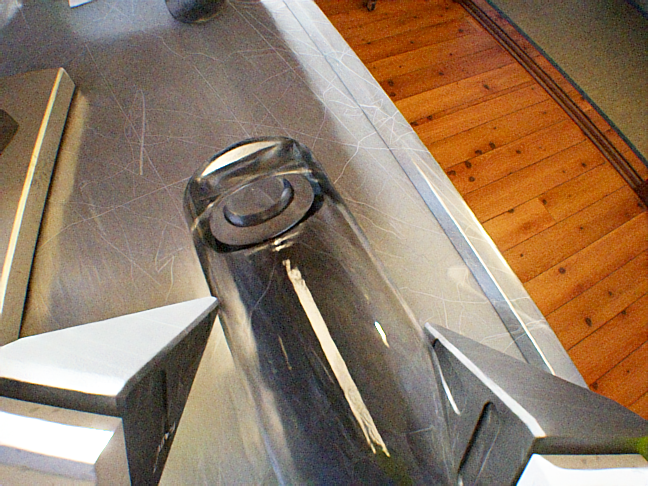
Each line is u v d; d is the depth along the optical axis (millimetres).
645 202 1123
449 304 156
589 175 1165
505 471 60
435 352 103
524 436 57
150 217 169
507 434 62
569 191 1135
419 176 177
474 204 1101
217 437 133
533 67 1363
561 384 73
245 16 229
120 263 159
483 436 71
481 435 72
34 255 159
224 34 221
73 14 230
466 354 87
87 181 176
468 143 1196
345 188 178
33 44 218
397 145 185
